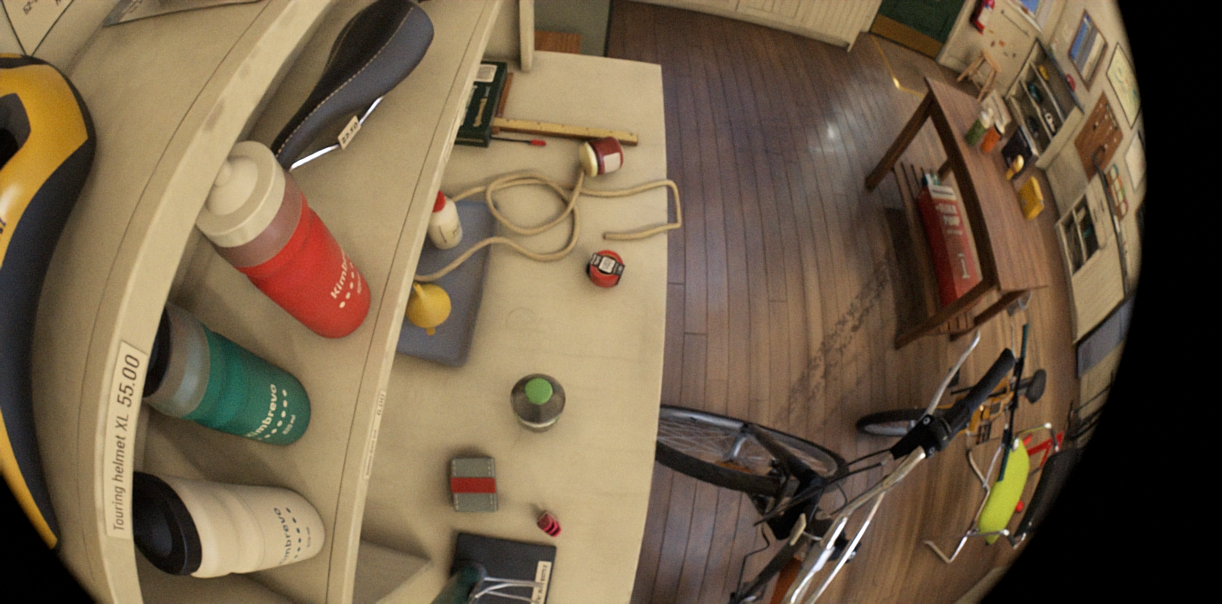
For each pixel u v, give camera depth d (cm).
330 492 28.1
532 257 81.2
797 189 188.4
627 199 88.7
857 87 232.3
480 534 54.0
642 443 62.9
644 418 65.3
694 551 106.0
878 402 128.7
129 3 21.9
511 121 97.8
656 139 97.2
